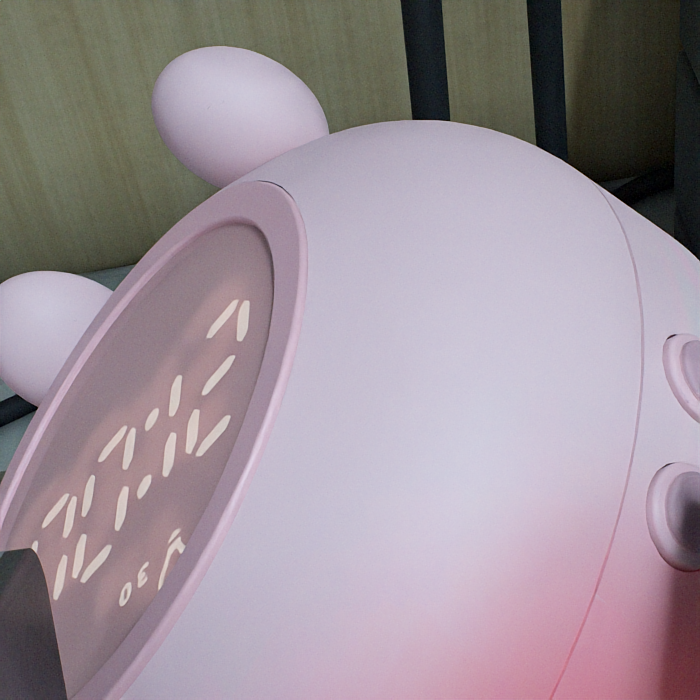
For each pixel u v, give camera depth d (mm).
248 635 123
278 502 125
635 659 125
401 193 141
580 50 525
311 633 121
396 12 505
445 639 120
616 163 564
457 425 124
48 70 504
